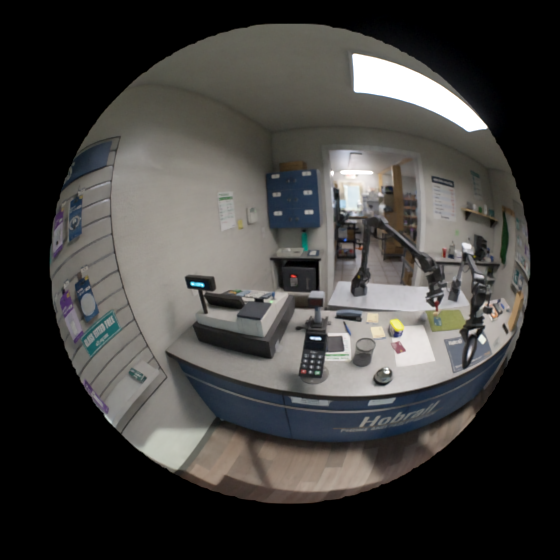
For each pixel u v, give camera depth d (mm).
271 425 882
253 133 1685
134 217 640
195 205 1072
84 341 256
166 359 798
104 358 362
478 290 395
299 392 616
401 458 423
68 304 174
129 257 631
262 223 2072
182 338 918
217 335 844
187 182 969
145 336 688
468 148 1053
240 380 679
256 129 1734
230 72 607
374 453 660
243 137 1512
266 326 818
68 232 201
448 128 913
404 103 881
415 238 2623
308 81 855
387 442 733
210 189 1196
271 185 2077
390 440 742
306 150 2108
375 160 3990
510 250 936
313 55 474
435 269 776
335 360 762
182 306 988
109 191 439
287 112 1495
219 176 1274
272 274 2363
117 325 509
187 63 289
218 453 745
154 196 745
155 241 793
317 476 536
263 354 804
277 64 597
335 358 773
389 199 4528
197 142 967
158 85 367
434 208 1886
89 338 302
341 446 851
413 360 648
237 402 846
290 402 715
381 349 774
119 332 513
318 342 661
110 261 504
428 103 614
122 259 589
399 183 4205
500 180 787
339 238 4913
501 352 305
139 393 401
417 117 1063
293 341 913
